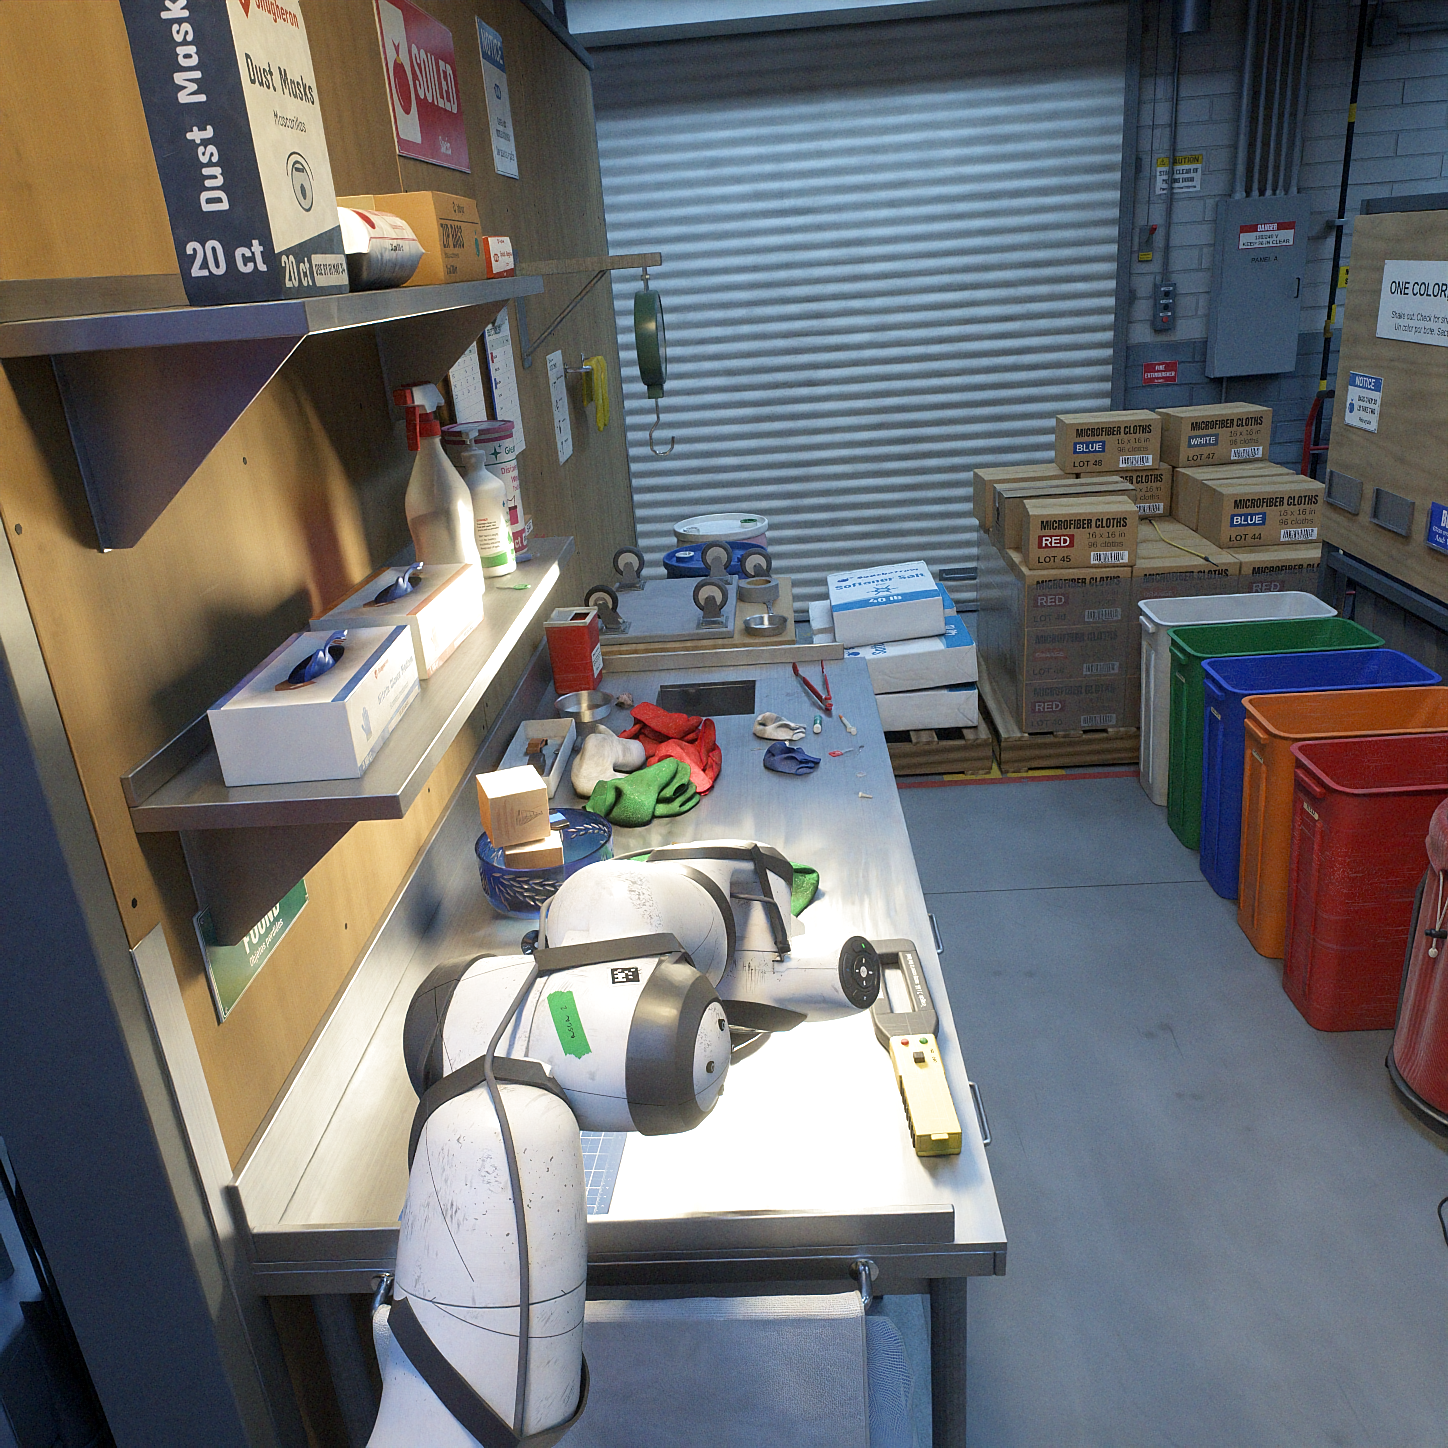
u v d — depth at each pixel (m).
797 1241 1.163
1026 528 4.033
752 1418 1.174
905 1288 1.302
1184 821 3.580
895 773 4.208
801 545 5.948
